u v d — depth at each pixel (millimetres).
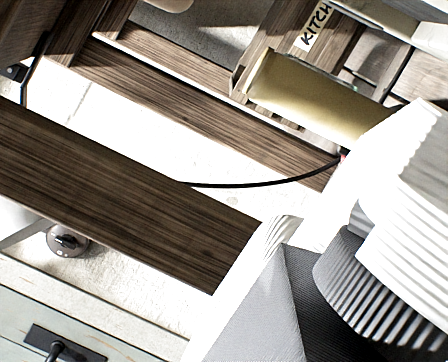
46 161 611
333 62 1644
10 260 2081
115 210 616
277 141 1296
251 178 2081
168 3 251
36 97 2043
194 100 1285
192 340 95
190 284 625
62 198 615
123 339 2128
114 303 2116
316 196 2090
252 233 621
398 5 492
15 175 612
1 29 642
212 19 2025
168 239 620
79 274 2104
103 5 1246
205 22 2025
